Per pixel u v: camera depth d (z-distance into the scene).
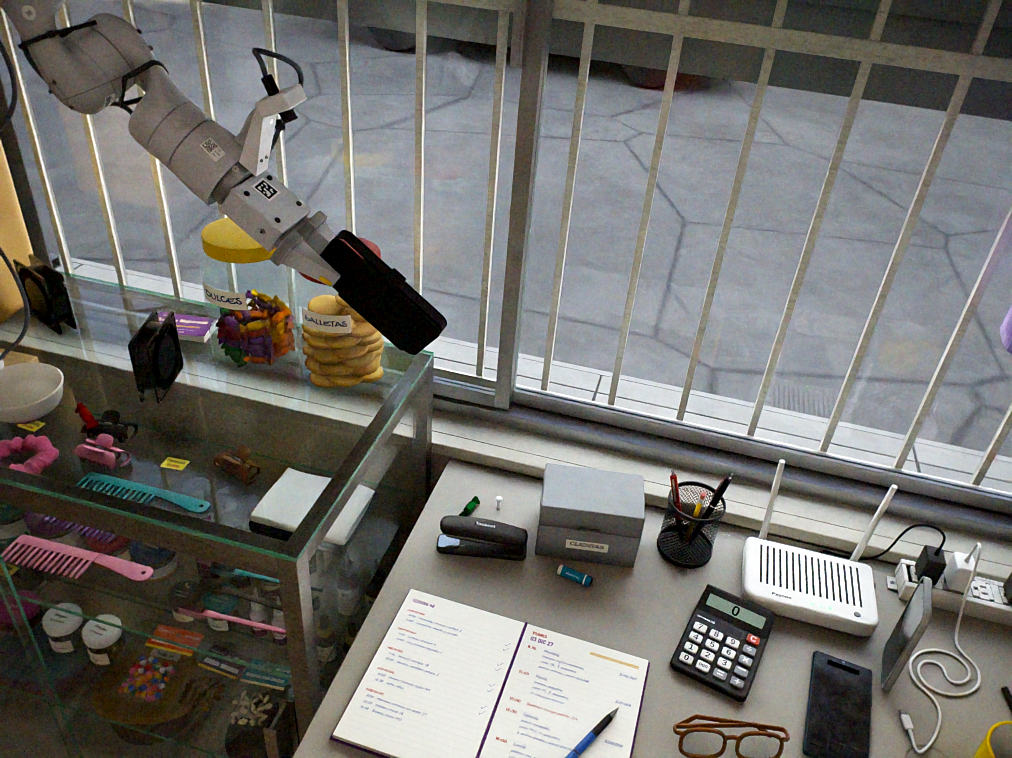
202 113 0.837
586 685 0.994
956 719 1.005
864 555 1.223
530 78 1.062
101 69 0.801
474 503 1.235
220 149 0.824
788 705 1.003
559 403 1.363
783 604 1.098
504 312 1.266
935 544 1.225
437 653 1.015
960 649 1.091
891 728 0.988
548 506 1.118
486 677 0.992
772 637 1.086
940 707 1.018
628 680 1.005
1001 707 1.025
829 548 1.271
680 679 1.021
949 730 0.992
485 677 0.992
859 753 0.946
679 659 1.031
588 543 1.147
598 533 1.127
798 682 1.031
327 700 0.958
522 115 1.091
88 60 0.793
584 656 1.028
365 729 0.924
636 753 0.934
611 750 0.927
